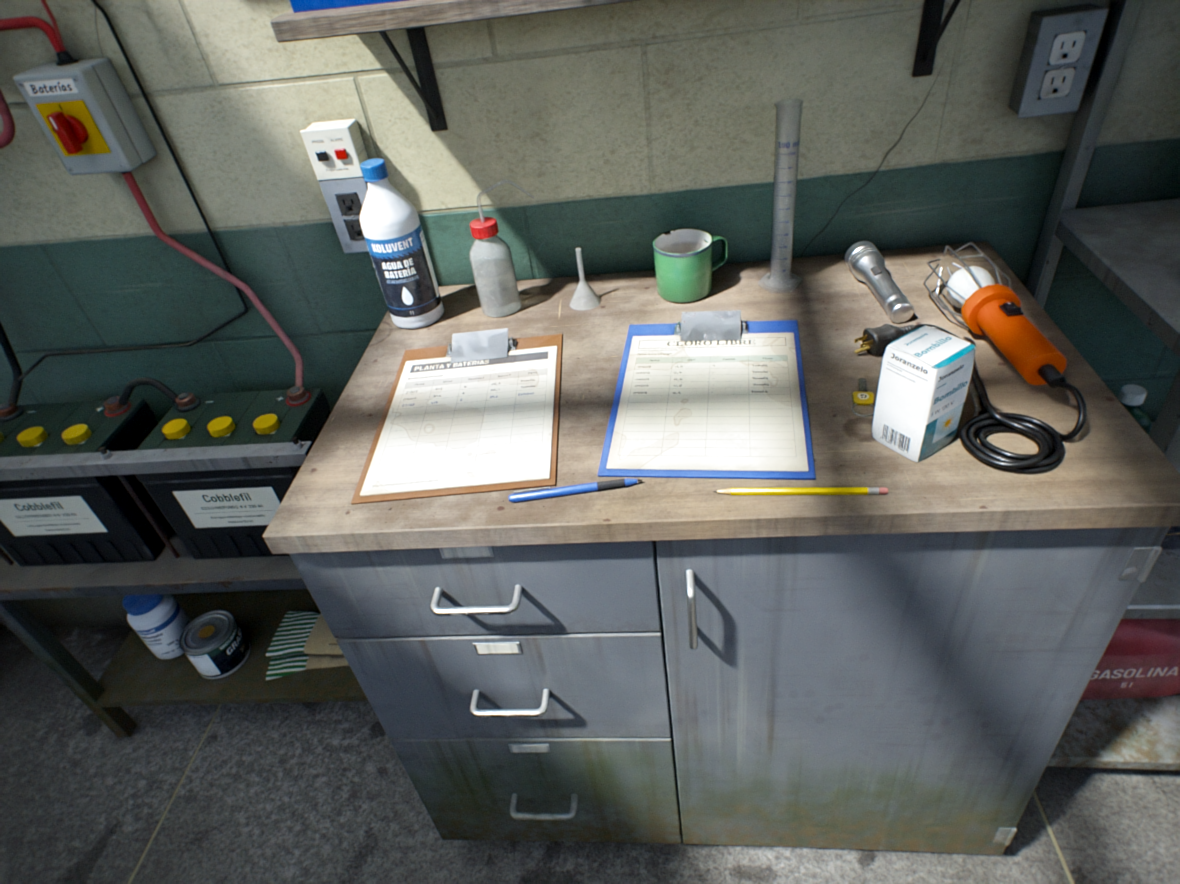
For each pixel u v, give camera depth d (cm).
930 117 102.8
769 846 132.9
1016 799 108.7
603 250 117.9
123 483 123.8
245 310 128.3
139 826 150.3
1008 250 113.9
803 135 105.2
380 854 139.9
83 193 118.1
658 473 80.3
